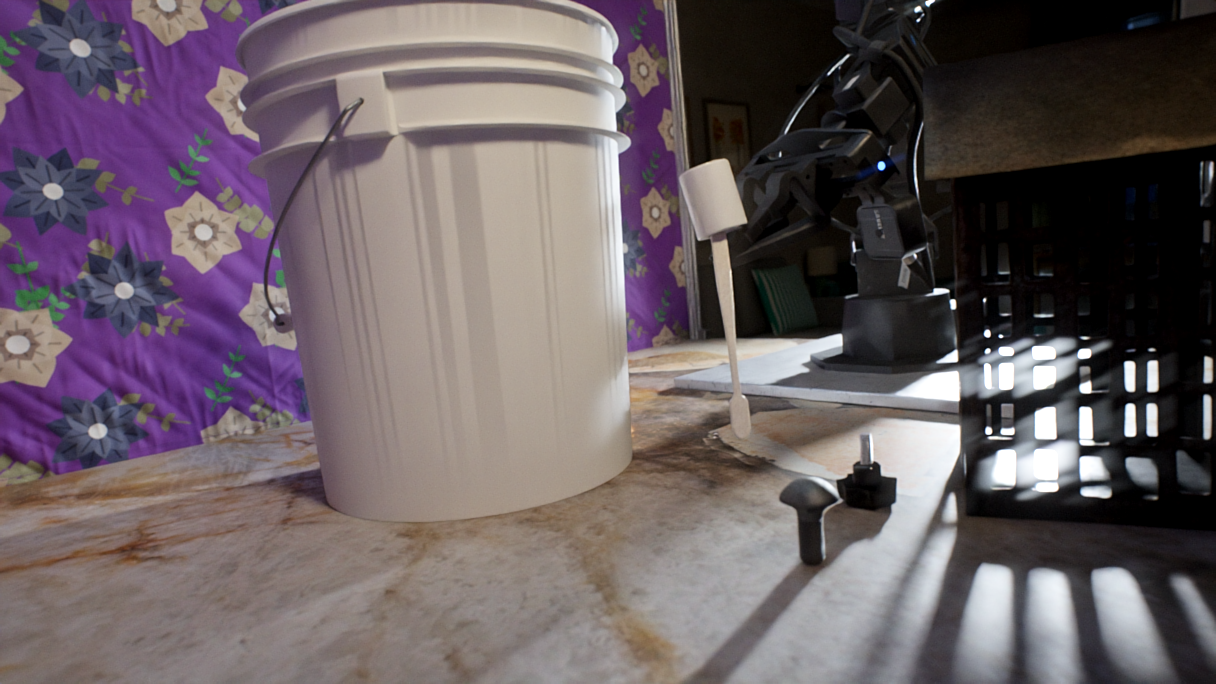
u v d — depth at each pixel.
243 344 0.896
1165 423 0.388
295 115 0.494
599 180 0.554
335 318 0.512
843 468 0.550
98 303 0.797
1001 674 0.281
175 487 0.679
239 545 0.506
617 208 0.594
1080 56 0.425
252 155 0.897
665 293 1.396
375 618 0.378
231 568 0.465
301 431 0.890
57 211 0.771
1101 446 0.402
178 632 0.383
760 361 1.006
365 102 0.460
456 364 0.500
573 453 0.543
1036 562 0.369
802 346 1.109
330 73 0.475
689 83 4.152
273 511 0.577
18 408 0.754
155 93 0.827
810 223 0.528
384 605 0.392
